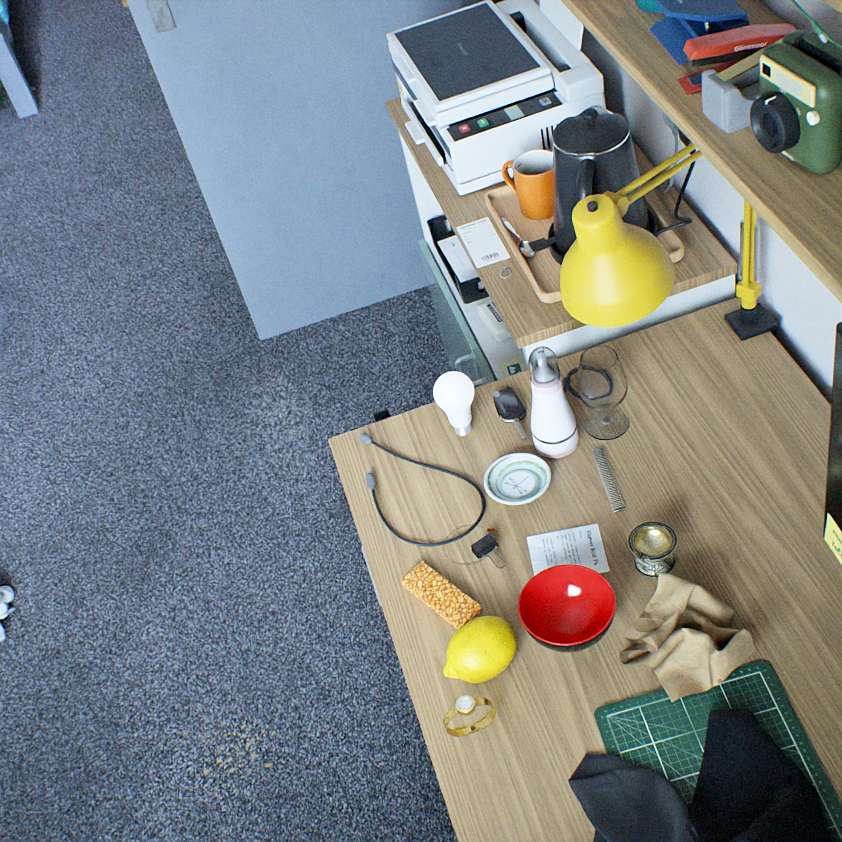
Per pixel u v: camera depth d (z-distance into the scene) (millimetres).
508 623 1469
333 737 2311
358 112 2846
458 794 1372
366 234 3082
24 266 3750
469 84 2118
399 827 2149
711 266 1881
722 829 1260
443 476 1732
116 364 3292
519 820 1334
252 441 2961
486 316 2419
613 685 1431
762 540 1537
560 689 1442
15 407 3248
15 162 4252
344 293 3188
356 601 2534
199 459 2952
